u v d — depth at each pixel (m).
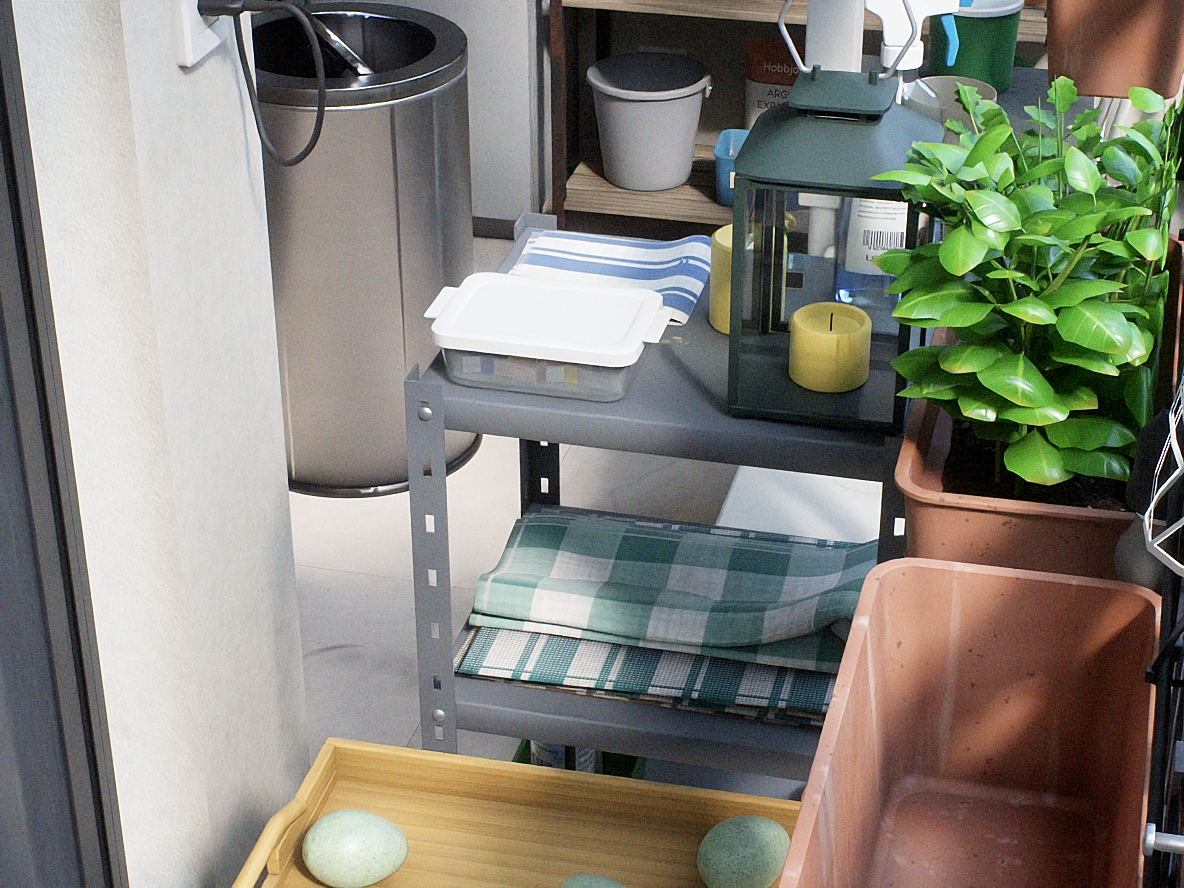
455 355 1.768
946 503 1.285
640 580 1.948
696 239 1.919
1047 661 1.227
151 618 2.048
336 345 3.291
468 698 1.846
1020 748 1.253
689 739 1.801
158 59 1.839
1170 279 1.602
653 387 1.719
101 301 1.897
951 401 1.318
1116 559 1.232
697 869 1.724
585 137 4.408
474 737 2.885
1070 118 3.014
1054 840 1.230
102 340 1.915
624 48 4.300
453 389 1.717
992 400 1.277
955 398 1.318
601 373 1.700
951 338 1.501
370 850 1.675
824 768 1.067
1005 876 1.205
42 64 1.802
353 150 3.147
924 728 1.263
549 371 1.713
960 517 1.294
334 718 2.922
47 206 1.865
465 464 3.498
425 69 3.167
